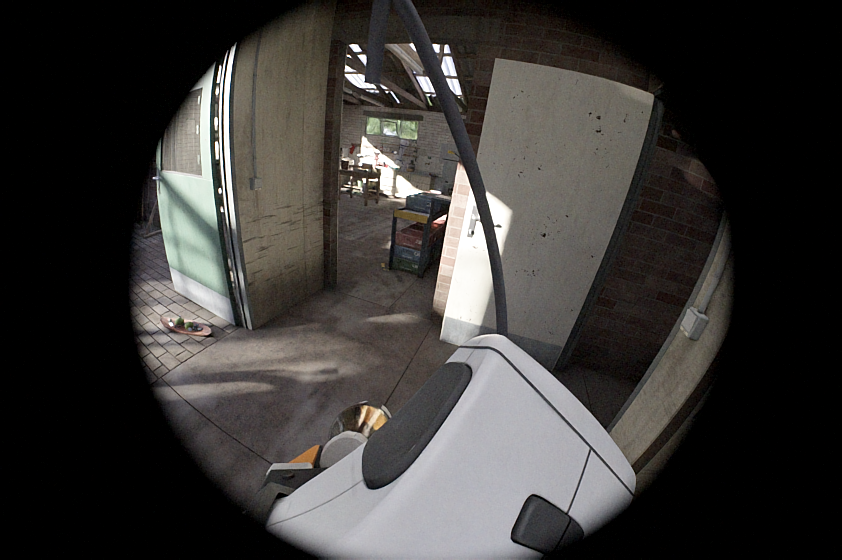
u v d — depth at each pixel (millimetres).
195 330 1778
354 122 8482
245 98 1376
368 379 1728
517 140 1519
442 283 2280
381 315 2419
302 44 1592
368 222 5275
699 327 663
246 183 1581
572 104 1371
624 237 1708
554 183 1556
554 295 1816
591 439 56
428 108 7647
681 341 761
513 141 1526
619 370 2050
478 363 56
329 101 2003
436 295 2340
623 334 1939
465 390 50
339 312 2360
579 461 52
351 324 2231
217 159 2309
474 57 4996
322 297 2539
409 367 1886
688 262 1615
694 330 672
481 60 1596
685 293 1686
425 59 59
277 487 55
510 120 1486
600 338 2011
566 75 1321
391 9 1616
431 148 8051
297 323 2124
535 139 1492
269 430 1279
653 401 809
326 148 2161
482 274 1889
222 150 1408
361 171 6381
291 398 1488
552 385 58
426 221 2981
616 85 1269
